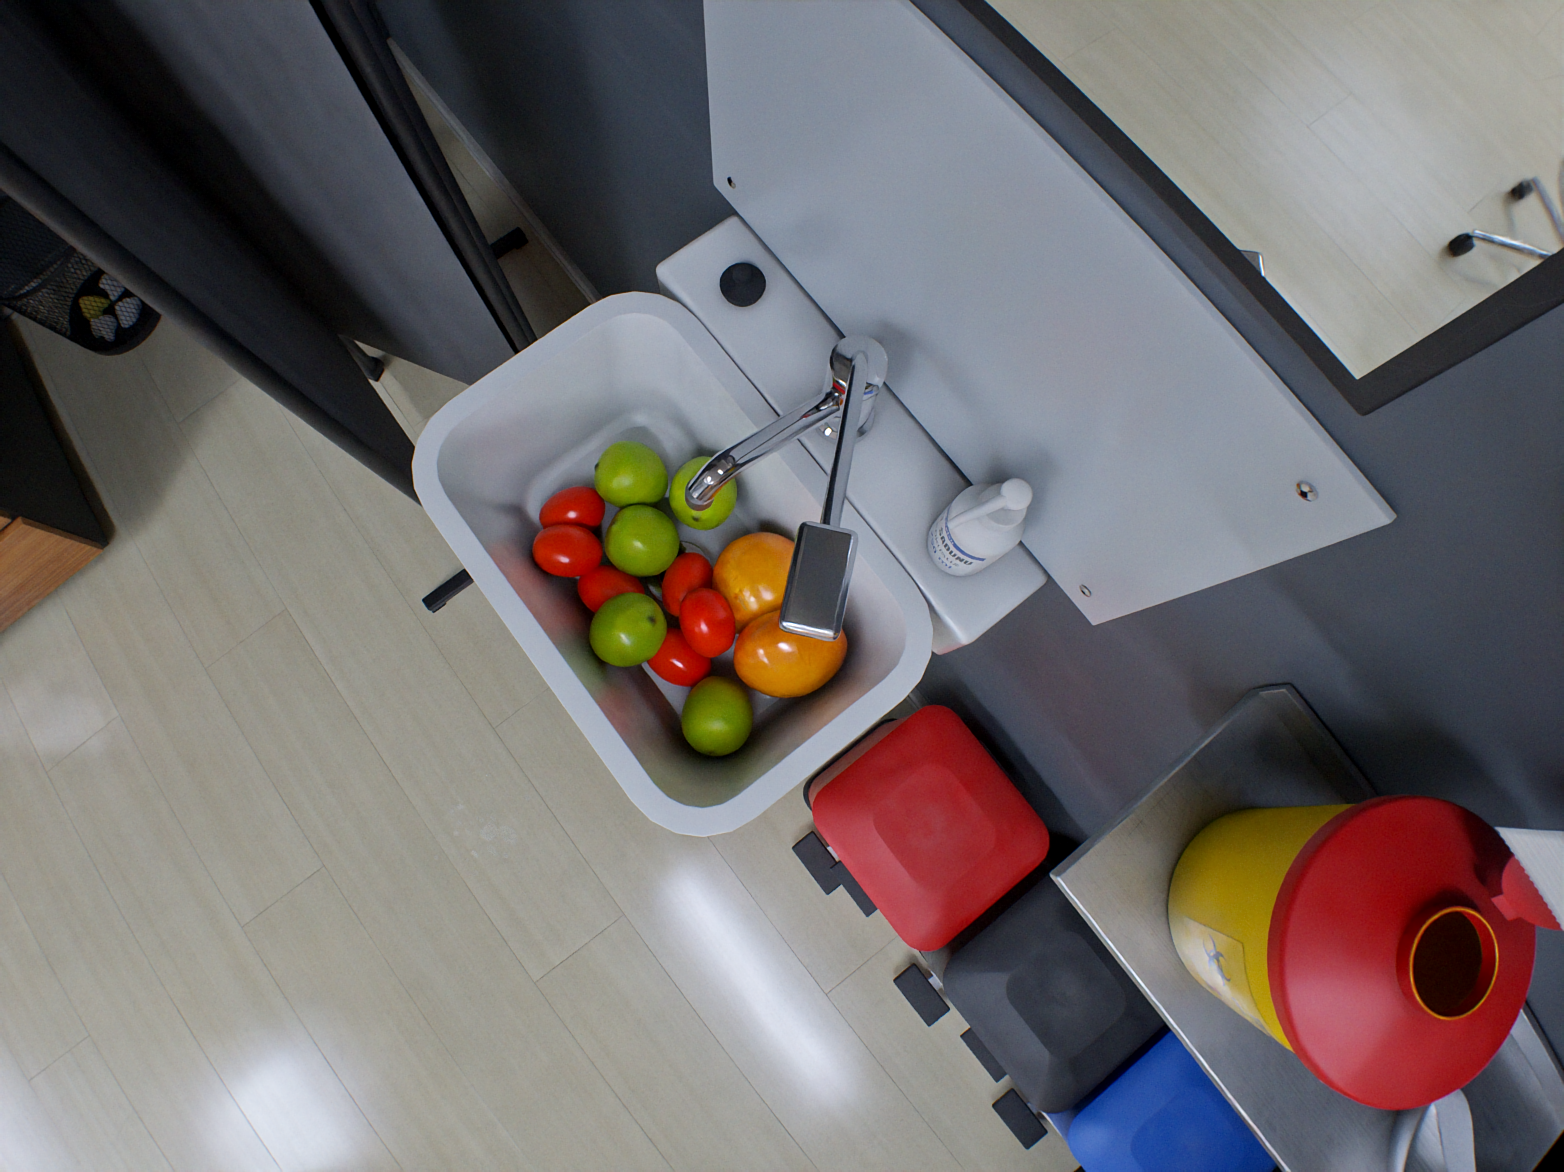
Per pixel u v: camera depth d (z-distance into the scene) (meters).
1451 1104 0.457
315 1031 1.381
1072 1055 1.037
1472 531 0.325
